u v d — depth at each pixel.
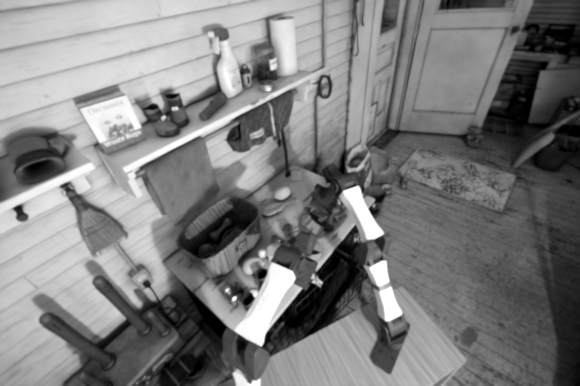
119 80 0.880
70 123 0.823
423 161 2.790
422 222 2.180
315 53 1.609
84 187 0.896
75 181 0.870
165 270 1.327
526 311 1.604
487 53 2.558
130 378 1.033
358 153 2.459
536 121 3.161
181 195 1.086
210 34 0.967
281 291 0.679
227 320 1.048
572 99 2.555
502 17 2.360
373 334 1.021
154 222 1.178
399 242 2.047
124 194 1.030
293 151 1.803
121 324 1.239
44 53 0.727
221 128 1.131
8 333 0.903
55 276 0.947
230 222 1.341
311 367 0.953
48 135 0.799
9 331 0.904
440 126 3.094
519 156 2.586
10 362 0.938
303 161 1.949
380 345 0.982
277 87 1.187
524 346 1.466
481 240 2.009
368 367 0.941
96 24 0.785
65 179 0.650
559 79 2.919
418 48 2.681
